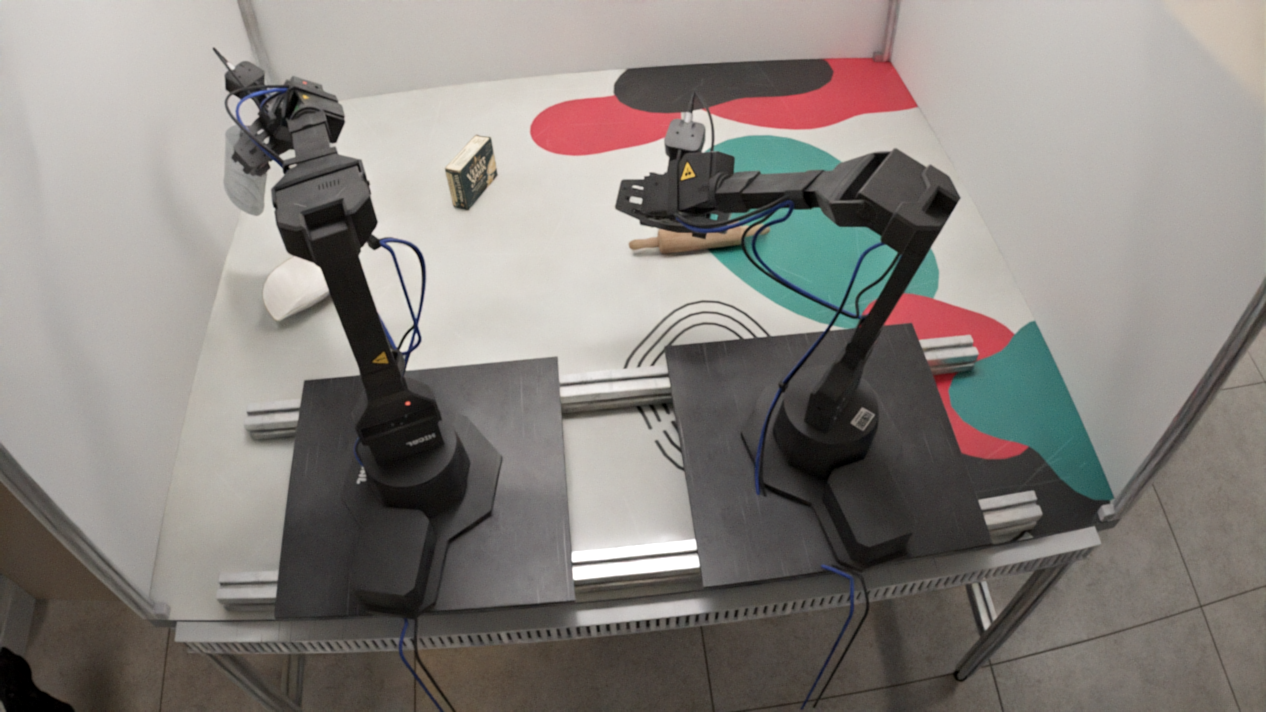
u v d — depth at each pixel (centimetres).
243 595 103.0
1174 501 186.8
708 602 106.1
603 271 143.1
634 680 169.4
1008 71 130.4
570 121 170.5
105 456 100.5
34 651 170.3
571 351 132.5
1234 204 79.5
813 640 173.0
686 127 110.0
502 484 112.5
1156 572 175.1
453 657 173.4
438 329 136.3
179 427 124.4
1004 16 127.9
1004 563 106.7
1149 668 160.2
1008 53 129.2
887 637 172.2
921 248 80.6
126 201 111.3
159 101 122.2
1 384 78.5
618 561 106.3
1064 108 114.8
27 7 83.1
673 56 181.2
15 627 168.2
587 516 114.3
